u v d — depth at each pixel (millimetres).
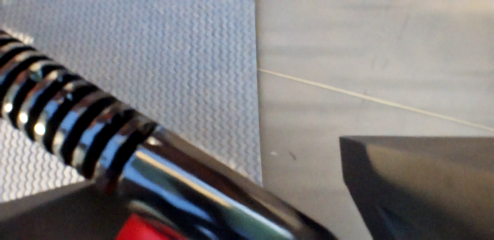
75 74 68
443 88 103
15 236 50
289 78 110
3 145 114
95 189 70
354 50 110
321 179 100
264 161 104
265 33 116
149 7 121
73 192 63
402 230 61
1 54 69
